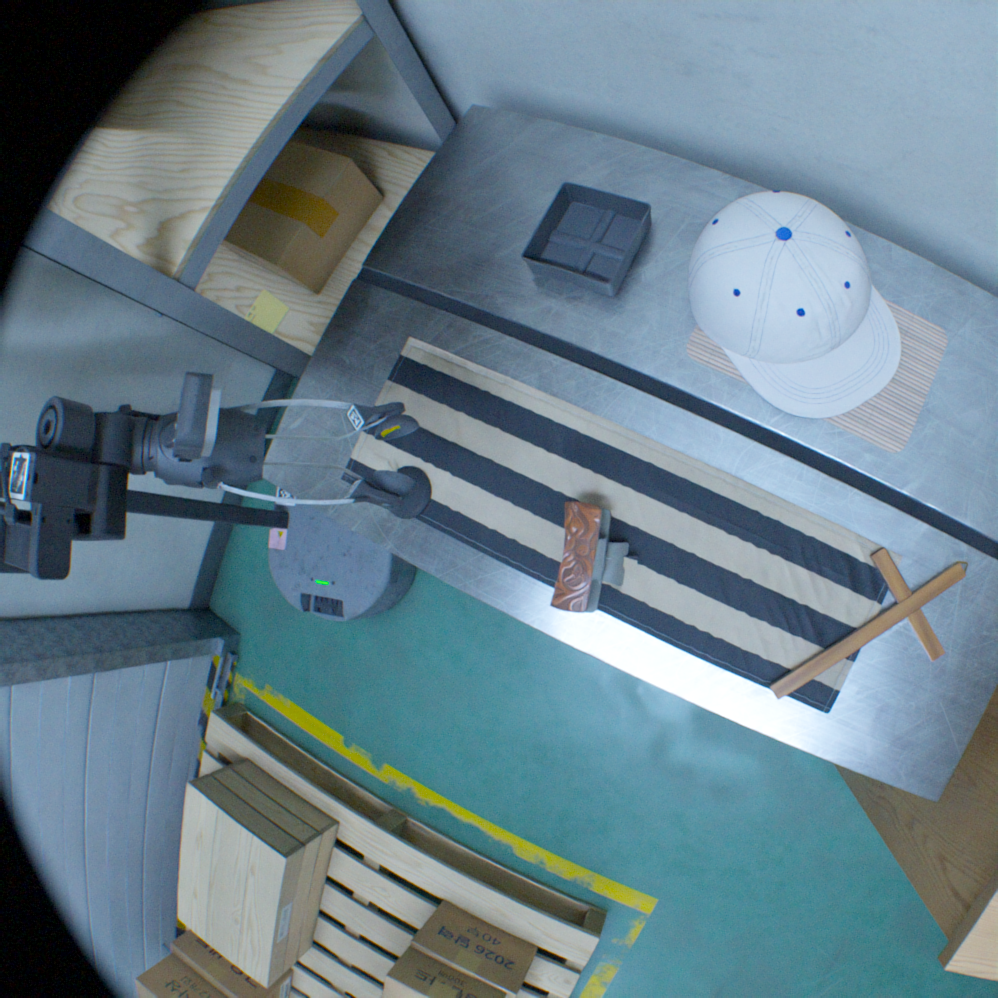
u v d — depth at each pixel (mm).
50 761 786
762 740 1434
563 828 1429
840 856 1423
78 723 880
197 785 1061
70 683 843
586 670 1441
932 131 521
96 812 946
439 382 706
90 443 304
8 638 676
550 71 646
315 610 1339
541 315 709
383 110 849
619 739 1436
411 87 666
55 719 801
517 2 515
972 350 706
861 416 700
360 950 1278
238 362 1235
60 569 280
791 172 705
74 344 720
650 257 711
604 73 624
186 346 1039
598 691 1440
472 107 721
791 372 687
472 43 613
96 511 318
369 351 709
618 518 699
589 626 697
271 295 917
